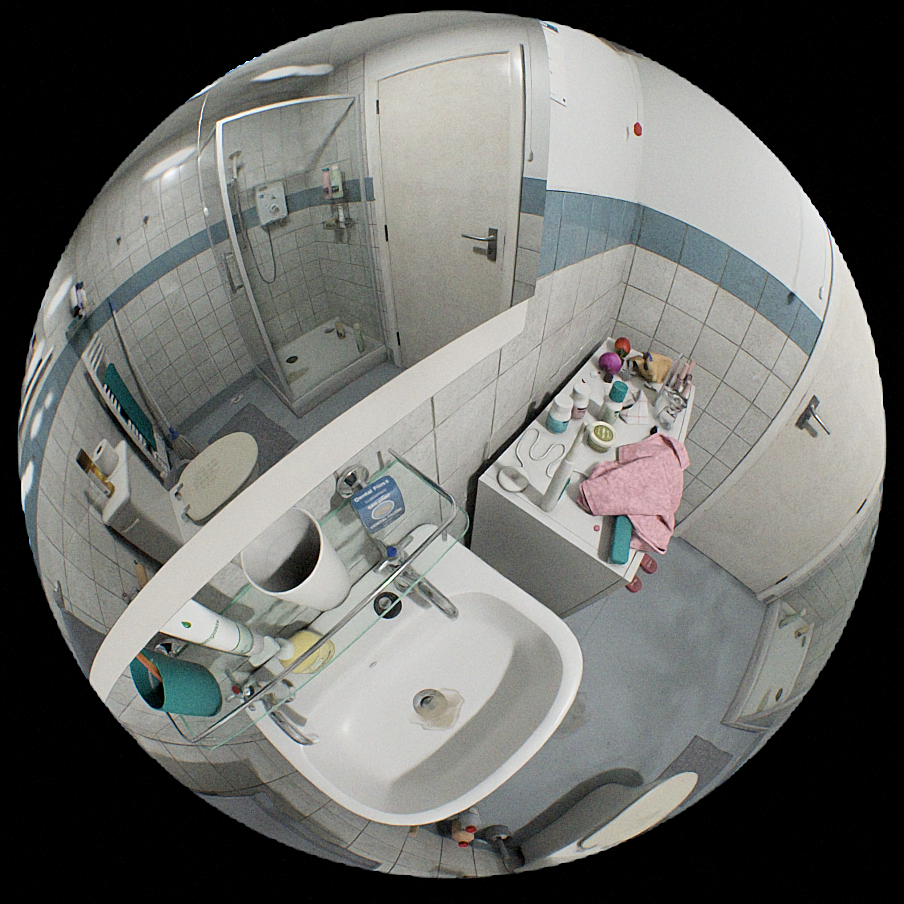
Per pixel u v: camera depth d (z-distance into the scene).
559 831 0.329
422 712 0.443
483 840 0.392
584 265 0.559
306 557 0.279
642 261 0.776
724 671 0.790
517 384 0.599
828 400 0.421
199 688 0.151
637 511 0.500
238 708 0.153
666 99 0.229
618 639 1.052
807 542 0.646
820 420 0.457
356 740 0.386
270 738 0.280
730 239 0.490
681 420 0.720
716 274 0.606
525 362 0.574
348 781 0.271
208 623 0.162
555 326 0.602
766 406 0.683
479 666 0.507
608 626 1.098
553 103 0.210
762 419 0.718
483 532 0.769
